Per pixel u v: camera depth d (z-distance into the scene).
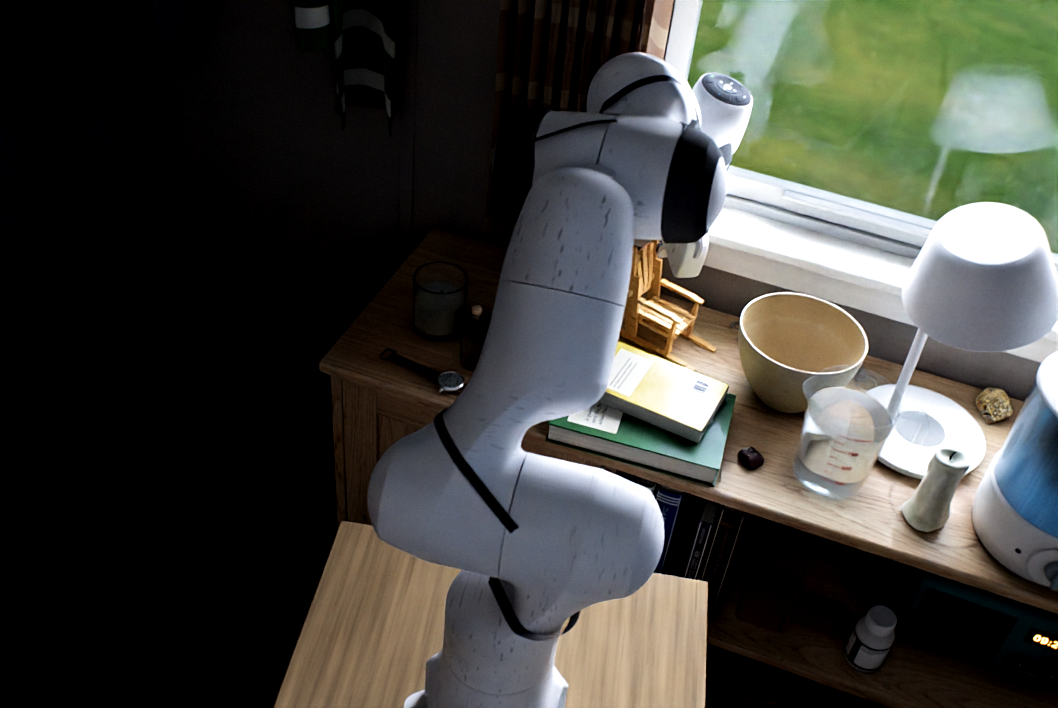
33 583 2.047
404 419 1.563
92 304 1.936
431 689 1.066
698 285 1.724
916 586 1.583
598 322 0.880
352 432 1.621
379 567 1.280
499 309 0.897
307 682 1.153
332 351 1.557
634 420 1.458
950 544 1.386
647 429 1.447
